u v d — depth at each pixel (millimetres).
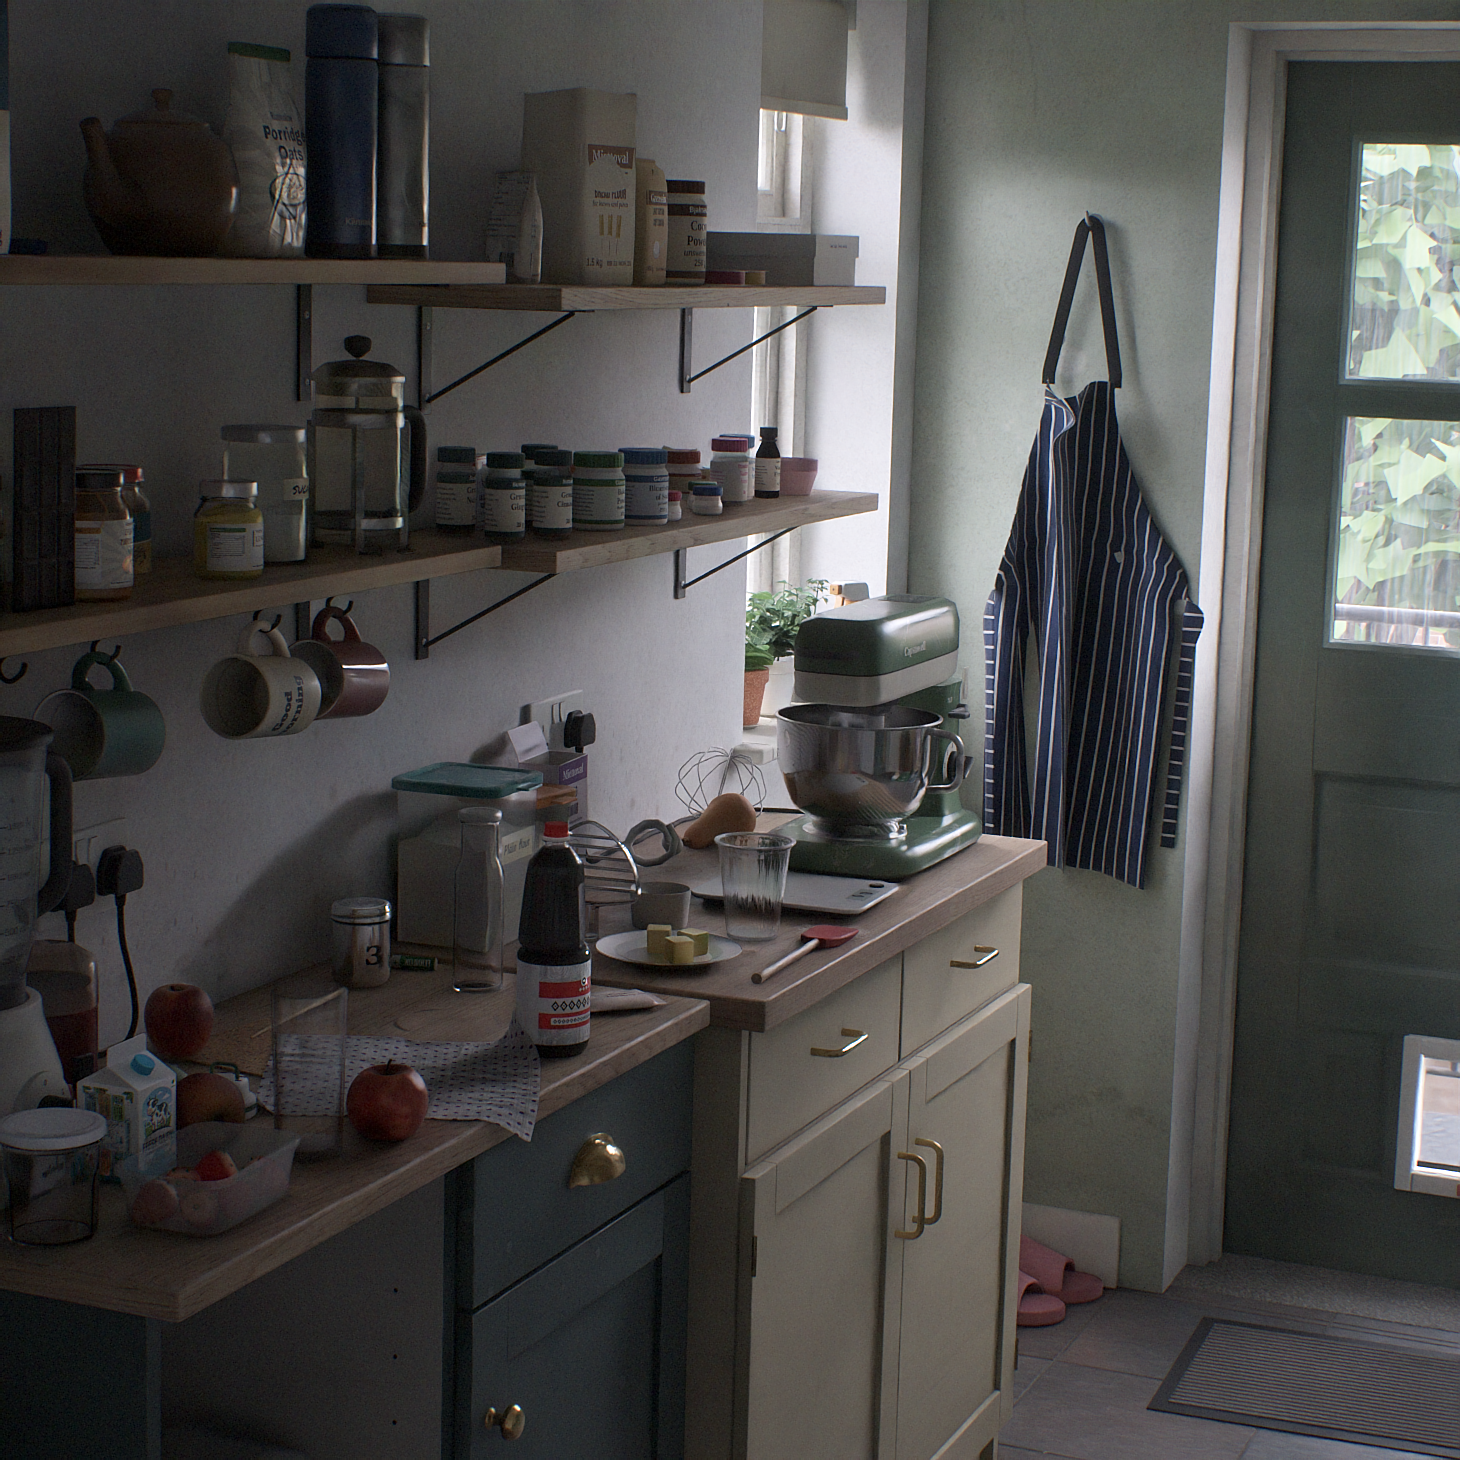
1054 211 4737
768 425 4783
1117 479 4737
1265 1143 5035
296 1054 2879
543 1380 2903
